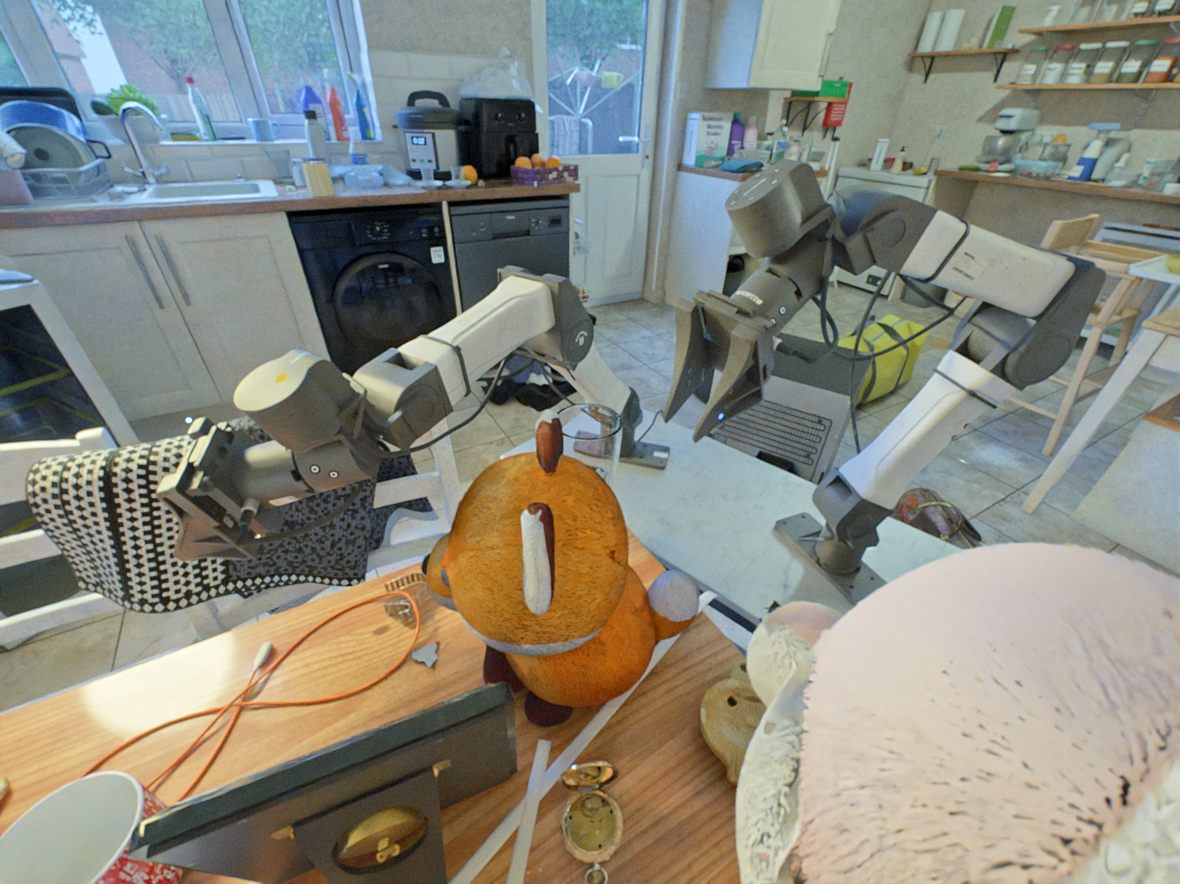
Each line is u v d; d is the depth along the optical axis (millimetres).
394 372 464
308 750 453
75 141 1735
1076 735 122
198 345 1959
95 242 1668
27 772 434
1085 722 123
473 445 2150
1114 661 132
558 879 382
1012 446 2235
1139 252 2062
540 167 2337
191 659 523
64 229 1616
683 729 475
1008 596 156
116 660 1305
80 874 366
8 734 459
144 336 1865
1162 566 1657
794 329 3354
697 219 3228
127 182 2035
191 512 400
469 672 518
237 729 467
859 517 641
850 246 429
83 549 606
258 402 365
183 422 2118
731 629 1422
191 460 404
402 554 863
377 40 2204
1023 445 2243
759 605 682
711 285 3283
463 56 2386
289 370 383
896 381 2513
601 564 378
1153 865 85
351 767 275
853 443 2227
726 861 393
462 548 378
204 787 427
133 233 1703
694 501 858
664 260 3597
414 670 519
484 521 372
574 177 2426
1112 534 1751
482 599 366
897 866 132
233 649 534
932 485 1989
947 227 439
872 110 3862
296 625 560
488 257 2340
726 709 468
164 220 1725
